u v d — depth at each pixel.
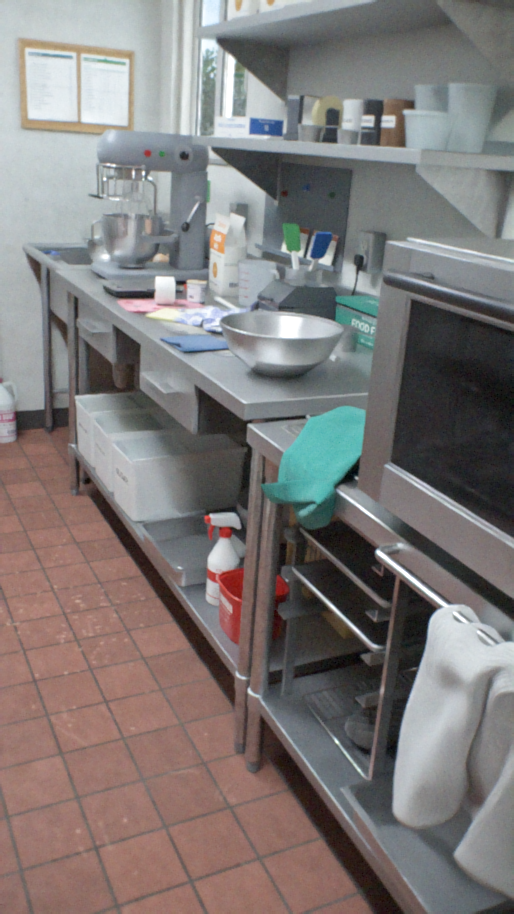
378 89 2.308
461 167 1.754
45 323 3.881
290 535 1.733
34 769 1.927
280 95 2.773
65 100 3.640
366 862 1.739
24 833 1.751
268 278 2.964
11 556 2.872
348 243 2.519
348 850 1.766
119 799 1.858
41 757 1.965
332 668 2.380
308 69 2.631
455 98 2.030
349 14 1.980
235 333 1.797
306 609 1.808
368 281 2.442
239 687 1.950
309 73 2.628
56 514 3.209
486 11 1.727
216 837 1.775
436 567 1.156
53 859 1.693
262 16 2.245
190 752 2.015
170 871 1.685
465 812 1.588
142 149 2.803
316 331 1.987
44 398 4.015
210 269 2.894
